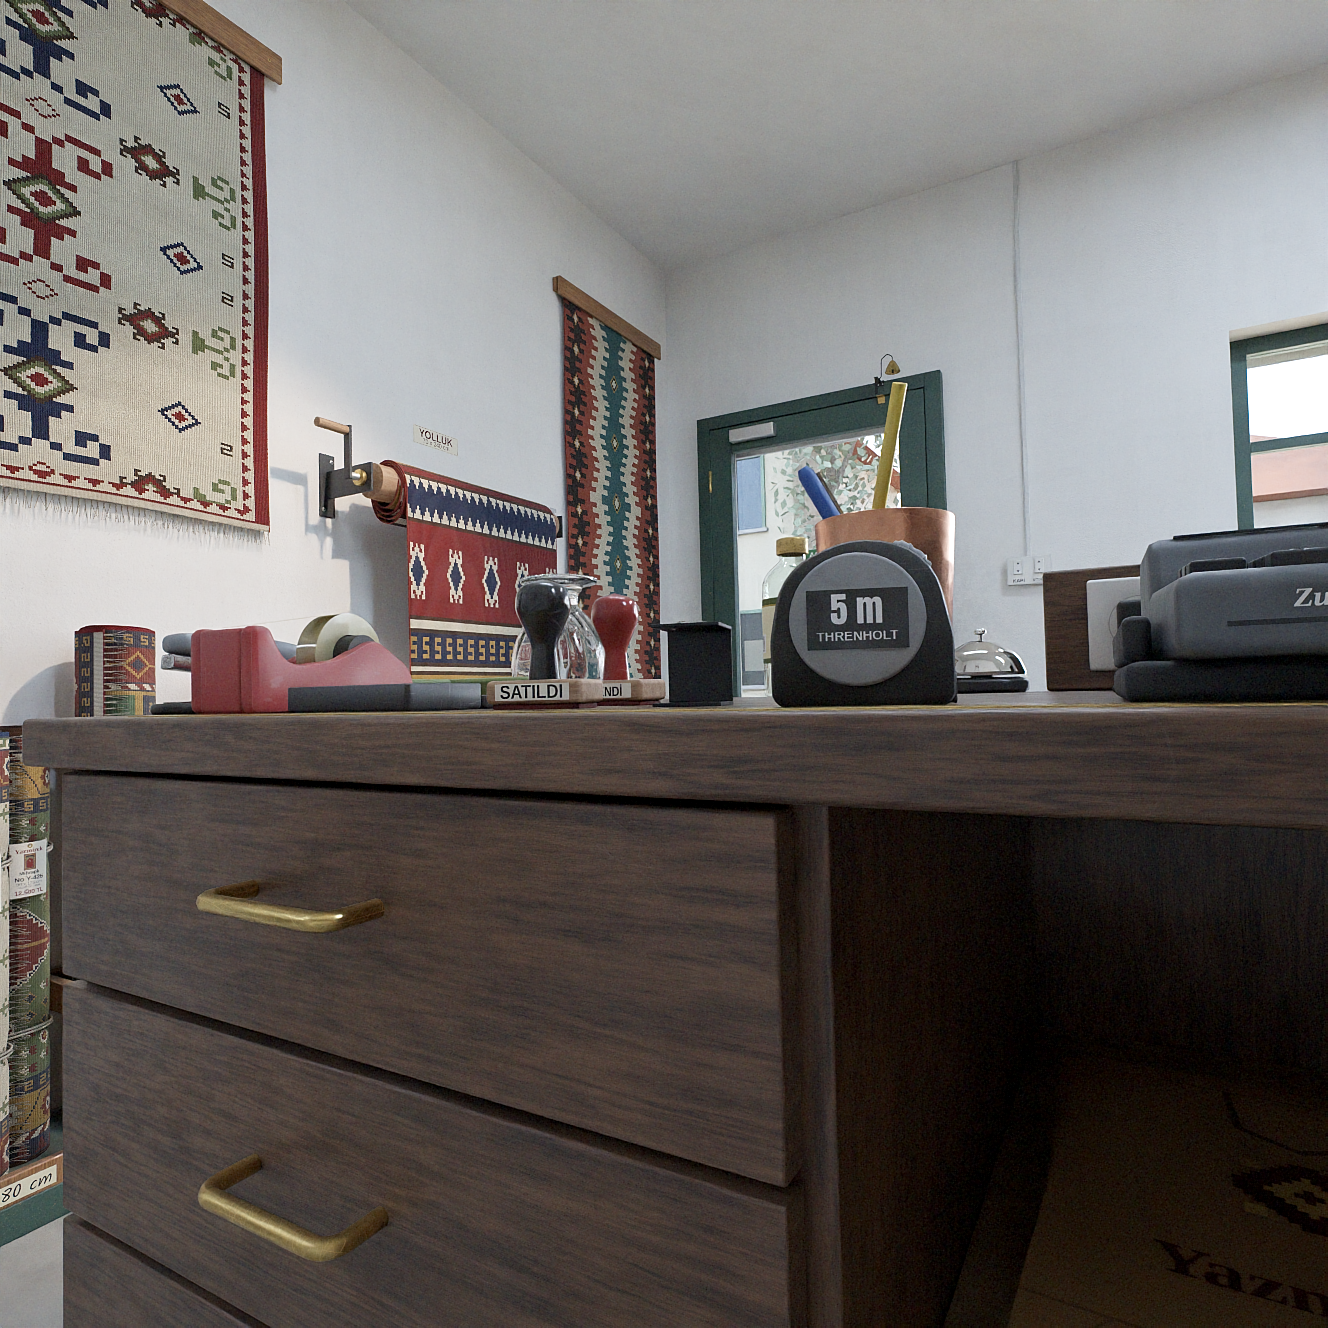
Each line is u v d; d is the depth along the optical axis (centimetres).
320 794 41.9
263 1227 38.3
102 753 50.5
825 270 372.9
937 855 46.0
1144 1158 52.0
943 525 41.6
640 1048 32.2
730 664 45.4
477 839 36.6
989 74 285.7
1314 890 70.2
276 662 53.6
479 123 300.0
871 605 32.8
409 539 233.9
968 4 256.1
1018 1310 39.6
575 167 330.8
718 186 345.4
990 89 292.9
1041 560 323.3
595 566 349.4
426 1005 38.0
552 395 331.9
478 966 36.4
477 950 36.5
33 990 157.4
